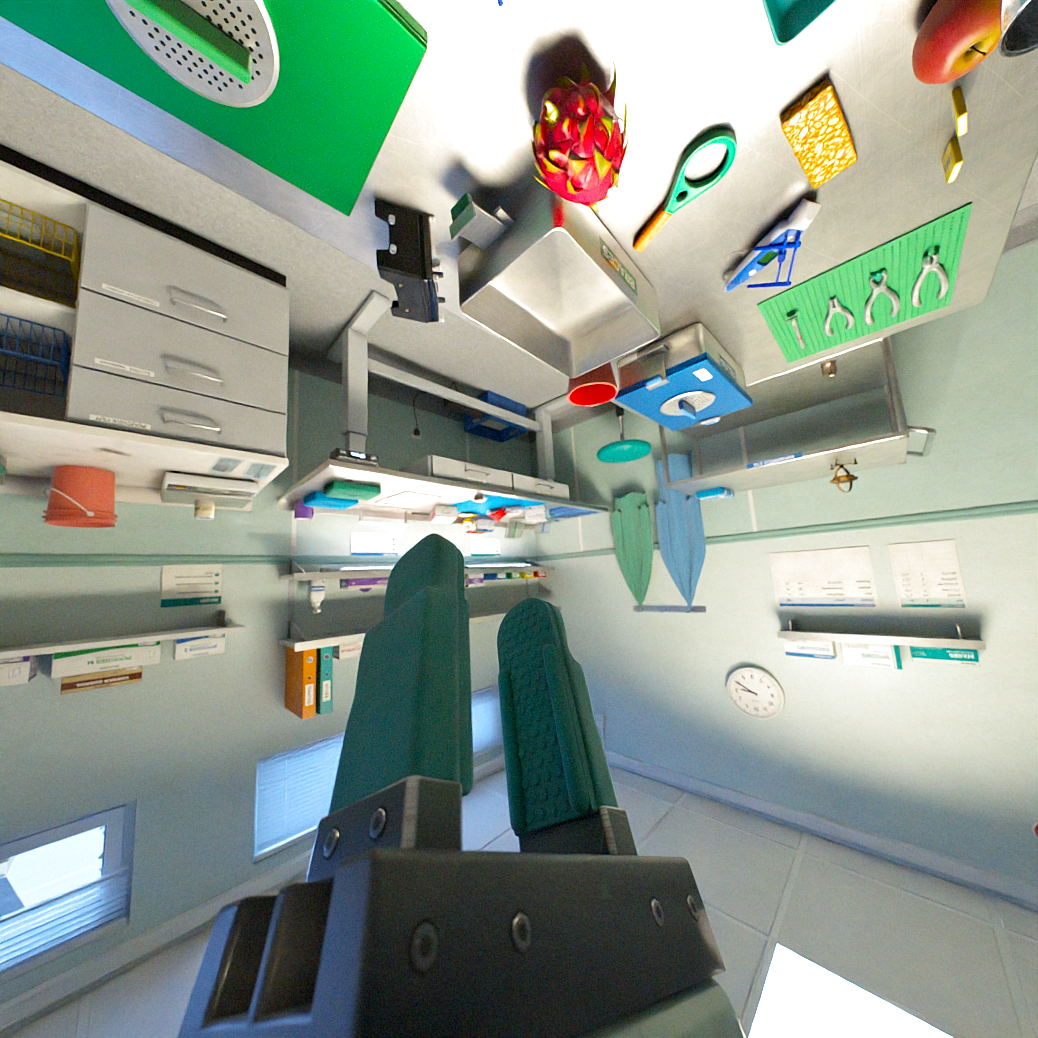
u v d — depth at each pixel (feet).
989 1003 3.840
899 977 4.125
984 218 1.814
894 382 4.481
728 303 2.298
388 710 0.269
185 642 5.066
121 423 3.816
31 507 4.667
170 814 5.159
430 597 0.319
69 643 4.349
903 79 1.269
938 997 3.917
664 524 8.215
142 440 3.862
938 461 5.614
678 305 2.291
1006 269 5.257
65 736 4.618
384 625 0.340
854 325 2.570
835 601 6.345
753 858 5.919
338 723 6.787
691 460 7.959
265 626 6.207
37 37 1.027
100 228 3.898
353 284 5.608
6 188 3.713
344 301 5.930
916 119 1.387
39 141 3.669
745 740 7.171
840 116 1.324
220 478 5.021
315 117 1.234
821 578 6.490
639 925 0.241
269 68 1.101
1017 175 1.615
